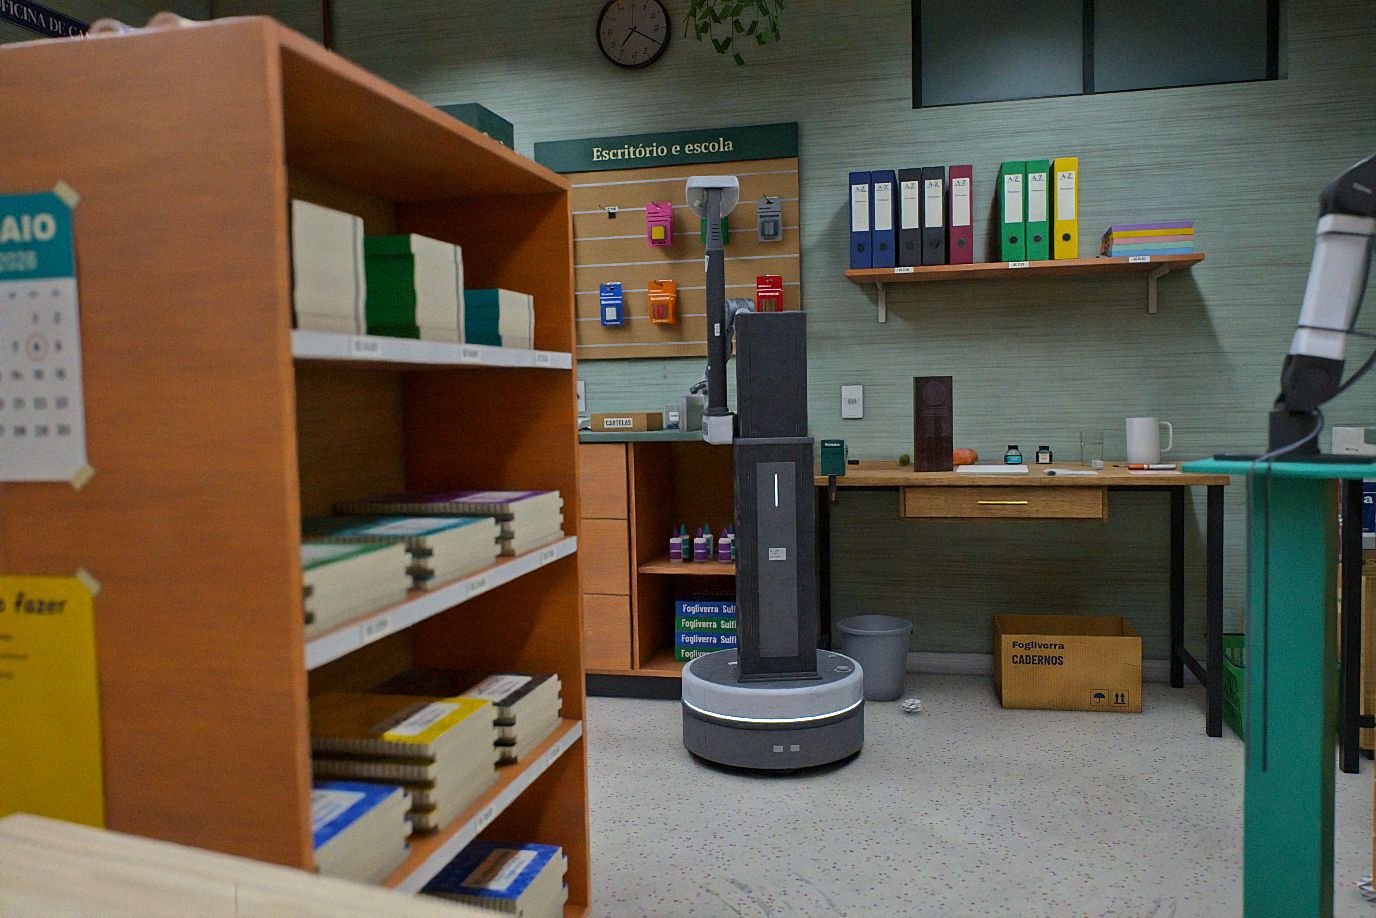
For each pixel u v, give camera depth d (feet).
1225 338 11.681
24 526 3.710
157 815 3.658
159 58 3.477
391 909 2.564
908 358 12.464
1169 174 11.709
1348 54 11.245
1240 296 11.622
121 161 3.533
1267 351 11.594
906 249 11.453
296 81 3.865
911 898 7.062
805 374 9.439
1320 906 4.908
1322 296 4.873
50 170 3.598
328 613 3.786
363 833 4.069
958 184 11.289
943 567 12.519
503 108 13.406
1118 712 10.936
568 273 6.092
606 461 11.527
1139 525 12.000
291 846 3.545
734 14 10.645
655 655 12.262
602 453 11.531
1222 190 11.599
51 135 3.588
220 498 3.525
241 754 3.567
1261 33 11.778
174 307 3.521
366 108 4.245
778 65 12.599
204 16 14.130
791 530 9.453
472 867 5.882
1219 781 9.002
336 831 3.927
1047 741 10.103
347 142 4.801
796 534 9.466
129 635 3.639
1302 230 11.445
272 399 3.459
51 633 3.705
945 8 12.515
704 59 12.793
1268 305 11.565
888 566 12.664
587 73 13.132
